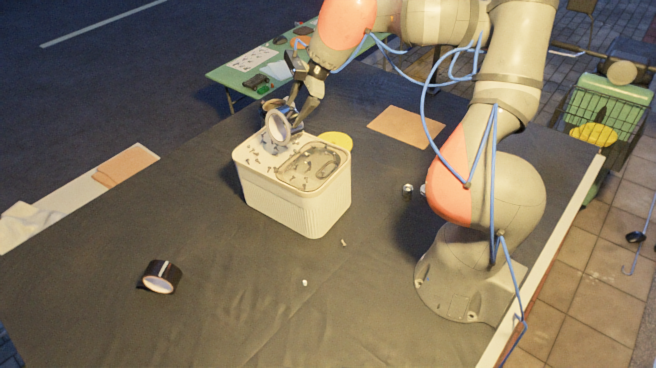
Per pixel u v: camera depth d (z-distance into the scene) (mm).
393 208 1298
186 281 1135
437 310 1018
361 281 1108
